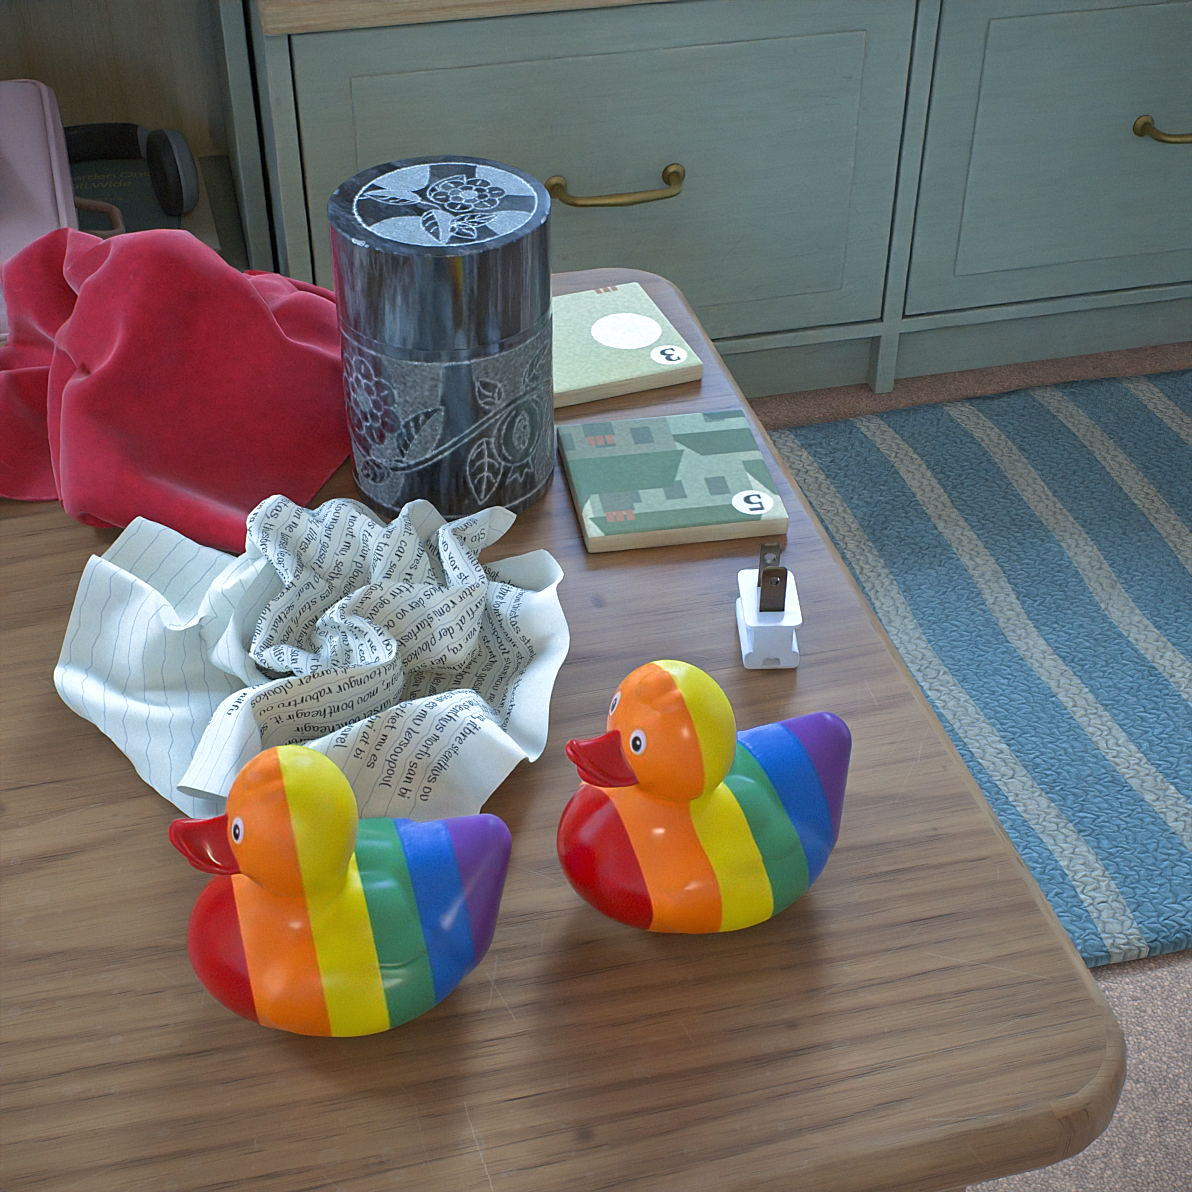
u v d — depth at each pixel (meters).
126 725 0.538
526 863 0.510
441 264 0.569
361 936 0.445
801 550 0.626
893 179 1.539
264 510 0.573
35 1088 0.450
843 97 1.476
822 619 0.596
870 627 0.593
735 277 1.557
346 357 0.613
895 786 0.535
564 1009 0.470
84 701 0.542
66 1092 0.449
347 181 0.608
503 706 0.556
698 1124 0.443
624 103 1.434
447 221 0.585
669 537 0.624
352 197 0.599
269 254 1.603
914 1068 0.456
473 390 0.600
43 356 0.708
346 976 0.440
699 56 1.425
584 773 0.459
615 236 1.505
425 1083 0.452
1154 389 1.663
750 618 0.568
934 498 1.532
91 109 1.813
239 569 0.593
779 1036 0.463
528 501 0.642
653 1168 0.433
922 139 1.522
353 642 0.551
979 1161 0.444
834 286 1.587
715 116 1.460
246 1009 0.444
